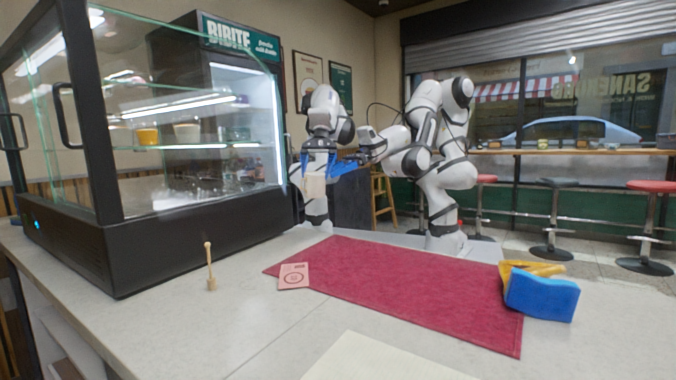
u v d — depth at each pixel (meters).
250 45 1.889
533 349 0.449
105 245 0.604
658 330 0.478
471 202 3.985
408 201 4.502
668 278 2.452
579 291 0.488
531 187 3.574
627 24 2.862
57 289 0.703
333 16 3.581
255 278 0.715
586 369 0.408
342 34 3.753
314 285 0.661
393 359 0.440
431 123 1.025
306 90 3.230
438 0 3.818
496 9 3.391
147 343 0.500
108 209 0.603
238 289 0.666
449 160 1.151
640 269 2.587
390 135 1.011
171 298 0.640
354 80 4.042
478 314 0.532
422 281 0.658
